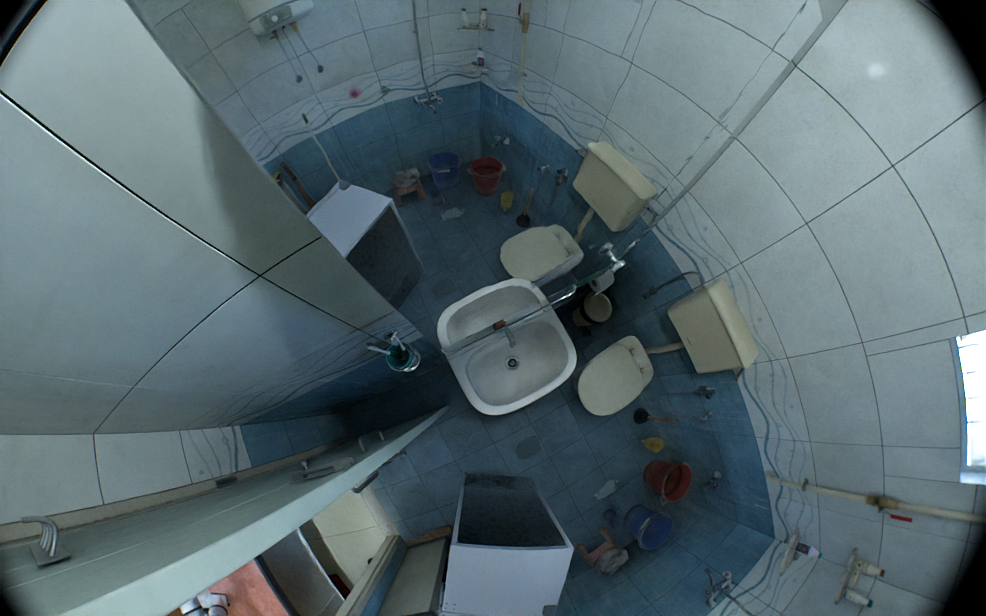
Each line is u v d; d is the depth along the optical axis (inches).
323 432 50.11
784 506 16.54
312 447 43.11
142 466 8.75
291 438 38.37
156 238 3.91
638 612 23.41
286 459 33.86
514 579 22.72
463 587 22.28
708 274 29.72
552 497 54.32
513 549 24.67
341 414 61.23
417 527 51.57
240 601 17.61
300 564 37.48
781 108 8.13
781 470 18.84
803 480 13.94
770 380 21.89
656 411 57.08
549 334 38.65
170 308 6.24
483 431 60.53
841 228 7.68
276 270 9.44
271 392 22.55
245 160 4.59
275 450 32.39
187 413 14.34
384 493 54.60
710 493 38.54
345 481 10.96
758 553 16.93
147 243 3.71
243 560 3.16
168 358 8.04
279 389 23.08
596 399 46.12
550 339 38.99
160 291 5.29
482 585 22.42
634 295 50.97
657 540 39.73
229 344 11.36
